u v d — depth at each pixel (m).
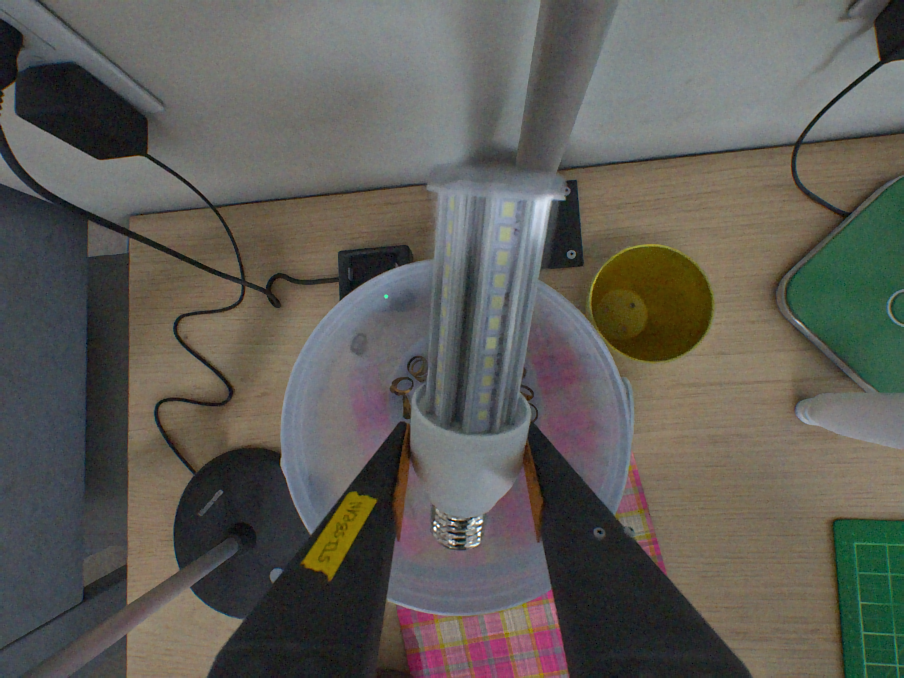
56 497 0.458
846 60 0.292
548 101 0.202
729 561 0.380
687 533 0.386
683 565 0.384
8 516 0.412
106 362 0.626
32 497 0.434
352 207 0.449
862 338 0.366
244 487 0.420
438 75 0.285
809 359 0.385
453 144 0.372
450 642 0.401
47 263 0.465
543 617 0.393
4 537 0.407
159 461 0.454
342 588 0.108
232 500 0.420
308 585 0.109
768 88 0.318
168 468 0.452
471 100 0.313
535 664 0.391
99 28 0.233
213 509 0.422
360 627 0.101
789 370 0.386
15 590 0.414
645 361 0.332
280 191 0.446
